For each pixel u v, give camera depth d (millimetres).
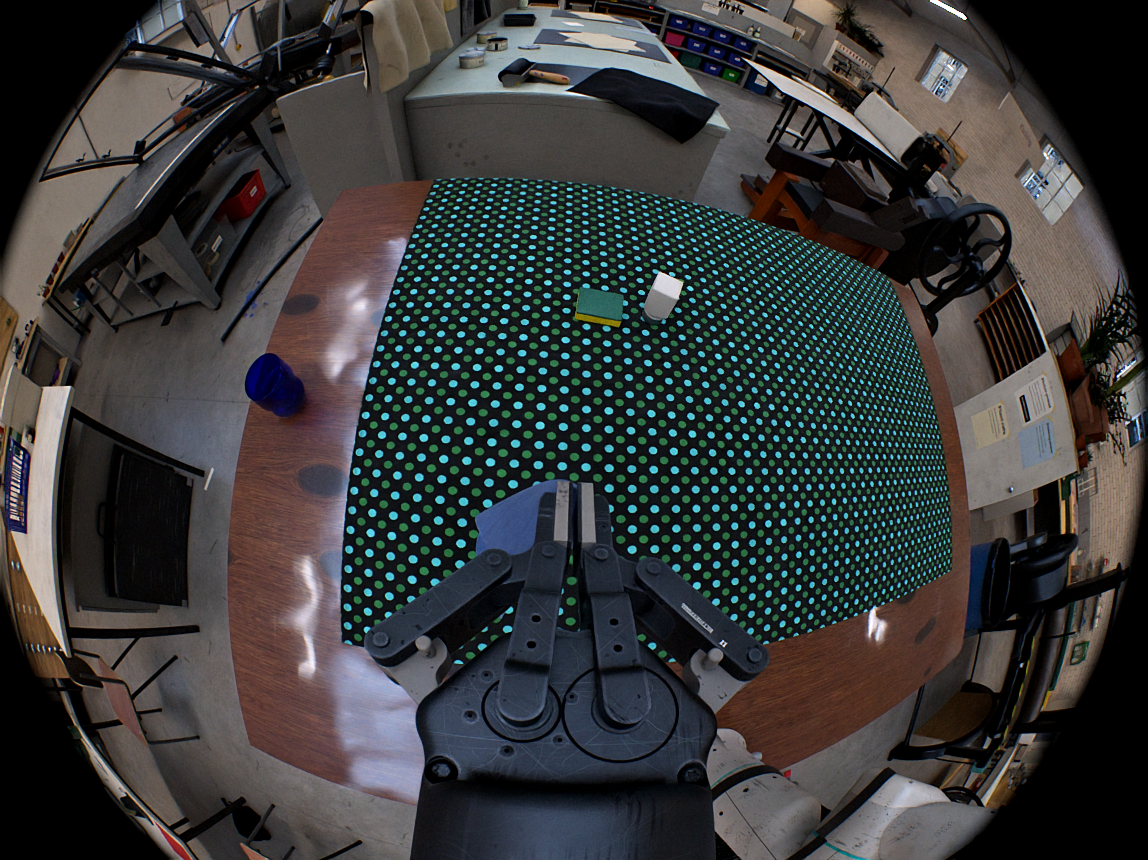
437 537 515
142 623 769
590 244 716
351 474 527
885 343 760
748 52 2568
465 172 968
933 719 903
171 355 1269
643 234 744
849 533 577
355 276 644
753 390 647
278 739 343
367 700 414
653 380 629
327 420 550
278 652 411
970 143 1994
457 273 662
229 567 441
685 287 706
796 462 611
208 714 725
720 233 782
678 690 84
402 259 664
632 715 72
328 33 1152
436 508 528
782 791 230
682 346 658
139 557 695
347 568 481
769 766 305
